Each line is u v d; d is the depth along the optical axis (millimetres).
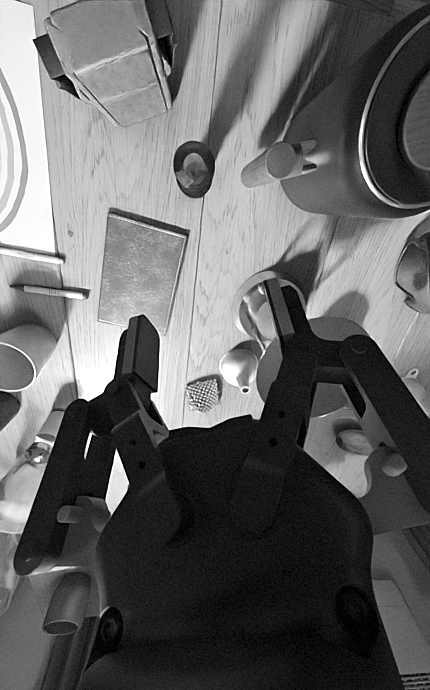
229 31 256
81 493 110
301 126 231
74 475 102
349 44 269
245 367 399
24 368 367
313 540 71
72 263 340
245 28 257
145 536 75
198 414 477
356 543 69
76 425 111
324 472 81
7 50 249
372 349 94
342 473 595
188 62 263
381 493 78
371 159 164
